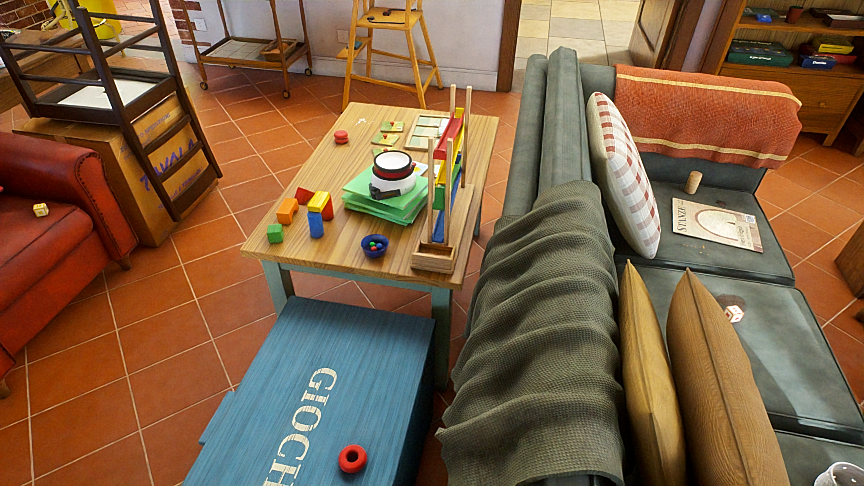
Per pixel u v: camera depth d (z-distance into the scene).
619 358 0.843
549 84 1.697
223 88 3.649
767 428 0.720
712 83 1.827
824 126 3.017
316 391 1.227
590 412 0.718
